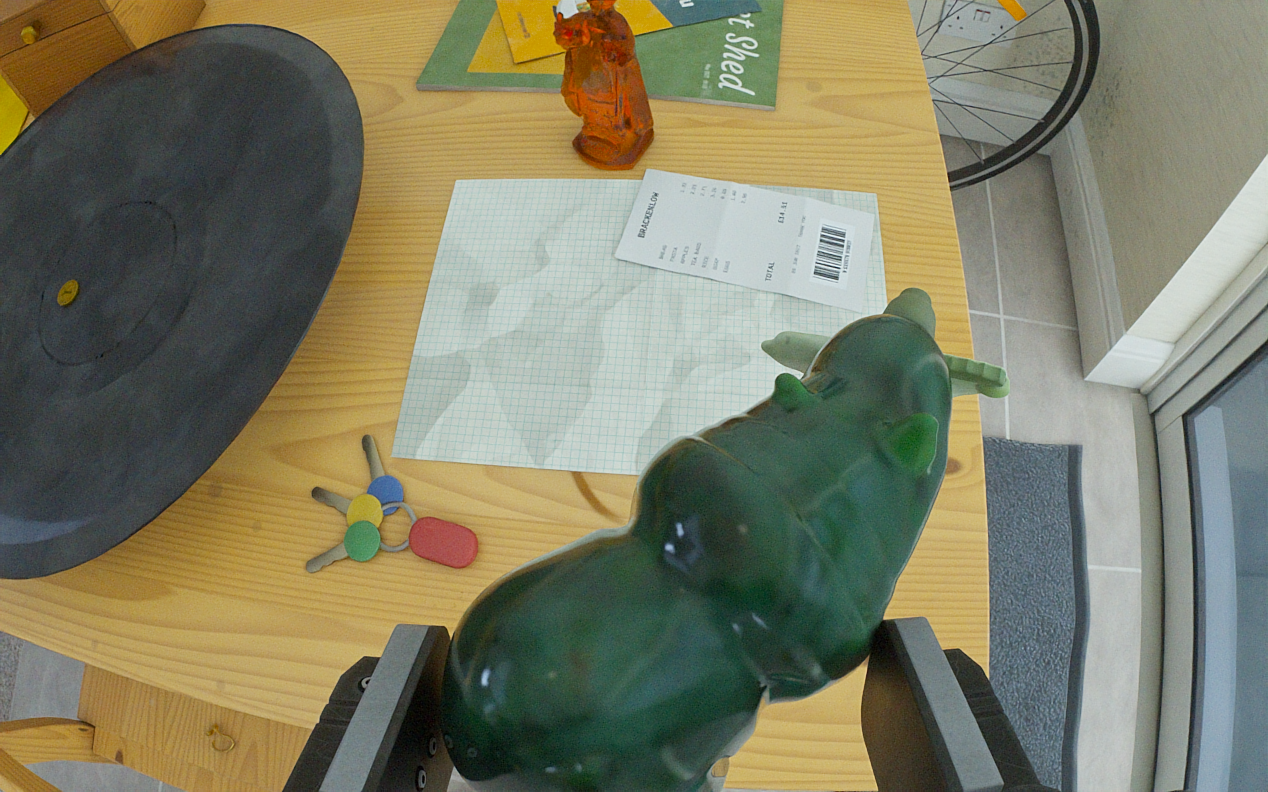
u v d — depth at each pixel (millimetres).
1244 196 743
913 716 87
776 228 503
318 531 448
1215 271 890
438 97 585
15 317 507
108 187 551
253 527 452
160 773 658
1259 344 841
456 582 429
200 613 432
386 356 492
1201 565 950
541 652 80
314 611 428
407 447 464
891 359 103
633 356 475
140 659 421
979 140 1445
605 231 514
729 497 84
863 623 87
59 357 485
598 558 90
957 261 485
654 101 561
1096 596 1071
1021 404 1214
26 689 1140
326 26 647
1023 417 1204
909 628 101
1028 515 1132
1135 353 1109
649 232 509
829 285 483
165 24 636
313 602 430
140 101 561
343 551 437
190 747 669
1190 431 1053
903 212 504
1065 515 1125
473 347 487
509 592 90
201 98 551
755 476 86
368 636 420
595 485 446
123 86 565
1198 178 848
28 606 440
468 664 86
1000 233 1352
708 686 83
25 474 424
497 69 584
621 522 436
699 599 84
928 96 547
